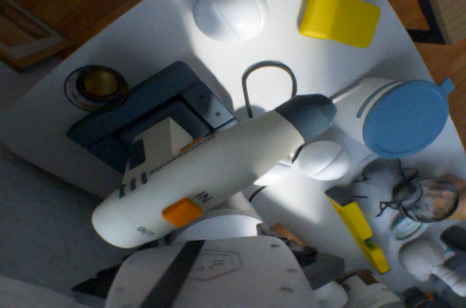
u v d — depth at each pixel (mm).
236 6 237
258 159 171
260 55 328
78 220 329
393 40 363
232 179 170
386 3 333
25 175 325
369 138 335
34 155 316
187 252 175
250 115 359
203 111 303
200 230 281
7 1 736
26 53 617
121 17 271
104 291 173
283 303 120
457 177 526
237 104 351
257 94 351
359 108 342
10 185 291
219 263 161
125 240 175
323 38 323
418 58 388
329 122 178
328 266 186
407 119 339
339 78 371
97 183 355
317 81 365
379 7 334
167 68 295
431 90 326
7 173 302
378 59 372
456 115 1534
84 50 277
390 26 351
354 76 376
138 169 212
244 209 300
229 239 199
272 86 352
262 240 193
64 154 325
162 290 122
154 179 173
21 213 270
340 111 376
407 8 1125
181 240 281
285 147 176
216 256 173
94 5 841
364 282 592
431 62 1302
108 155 299
